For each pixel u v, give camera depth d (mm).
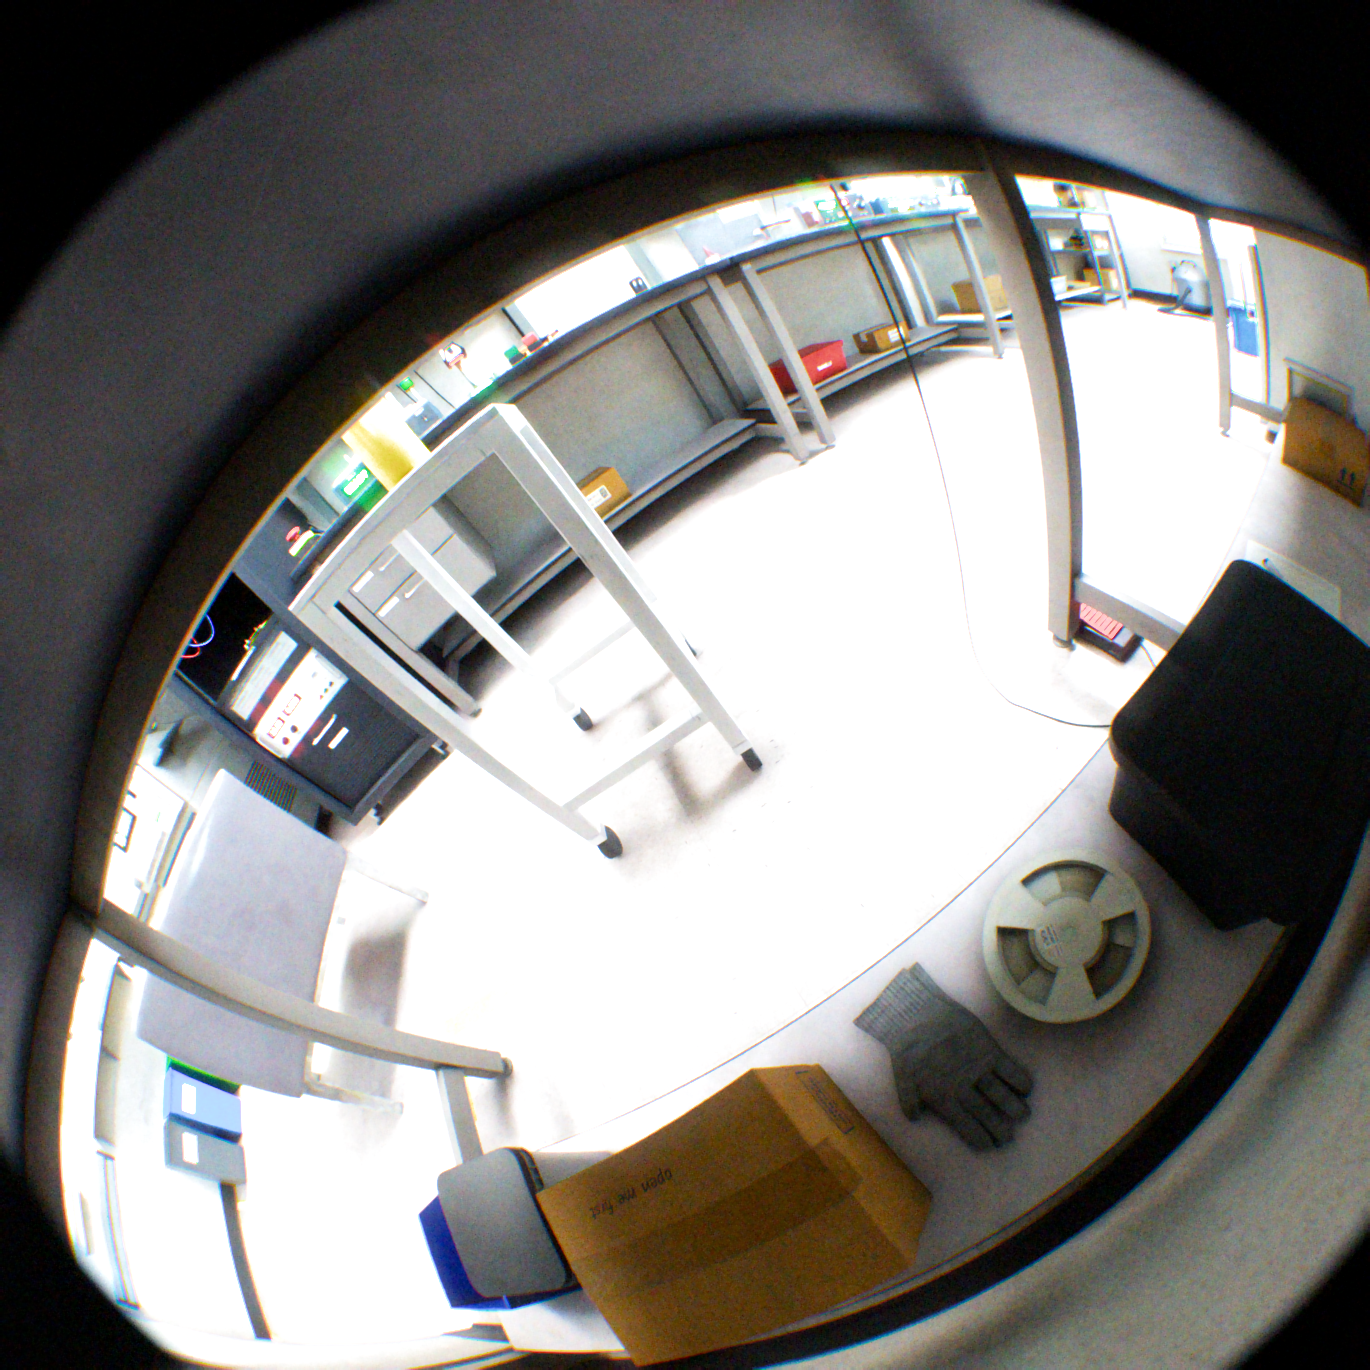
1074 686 703
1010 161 171
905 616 995
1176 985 273
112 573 104
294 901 818
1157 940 310
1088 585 600
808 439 1874
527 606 2174
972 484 1162
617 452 1986
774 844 834
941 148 166
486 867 1179
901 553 1125
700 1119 285
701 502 1921
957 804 710
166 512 130
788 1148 247
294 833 888
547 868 1067
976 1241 224
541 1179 313
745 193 191
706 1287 187
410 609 1379
